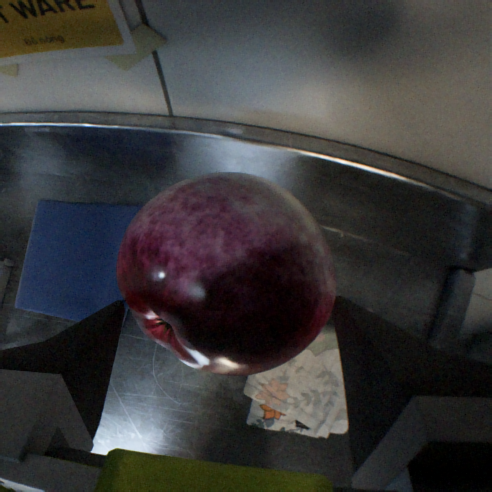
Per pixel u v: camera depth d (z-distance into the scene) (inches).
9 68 8.19
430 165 5.16
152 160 10.62
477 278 8.01
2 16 6.00
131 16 5.18
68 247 14.84
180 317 3.79
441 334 7.71
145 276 3.88
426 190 5.42
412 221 6.88
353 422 2.91
